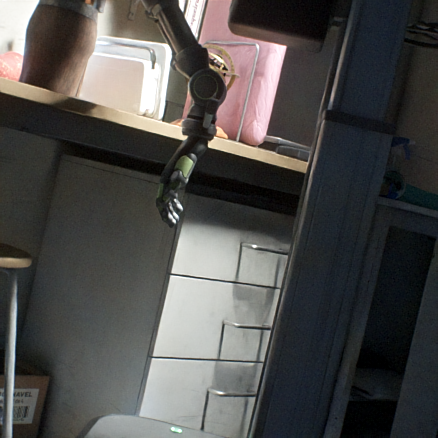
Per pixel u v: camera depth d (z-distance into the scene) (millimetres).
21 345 2289
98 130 1688
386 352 3123
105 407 2005
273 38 1449
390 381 2550
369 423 3123
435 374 366
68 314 2158
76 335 2123
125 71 1846
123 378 1973
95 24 1694
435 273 373
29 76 1645
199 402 2032
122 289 2020
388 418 3070
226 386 2080
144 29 2440
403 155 3187
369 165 1316
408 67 3219
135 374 1946
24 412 2116
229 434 2115
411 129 3178
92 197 2154
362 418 3147
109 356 2020
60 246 2224
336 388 2366
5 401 1746
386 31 1323
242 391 2118
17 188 2271
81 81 1779
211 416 2065
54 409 2145
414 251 3098
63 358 2148
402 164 3185
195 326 1983
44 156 2306
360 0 1324
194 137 1588
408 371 376
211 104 1515
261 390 1341
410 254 3108
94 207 2142
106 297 2059
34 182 2300
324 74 2907
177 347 1958
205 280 1978
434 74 3140
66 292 2177
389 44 1323
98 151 2412
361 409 3155
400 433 374
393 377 2630
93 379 2051
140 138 1755
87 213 2160
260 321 2117
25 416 2120
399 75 3193
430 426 365
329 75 1403
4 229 2267
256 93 1974
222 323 2036
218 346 2040
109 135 1706
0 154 2223
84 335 2100
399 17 1322
